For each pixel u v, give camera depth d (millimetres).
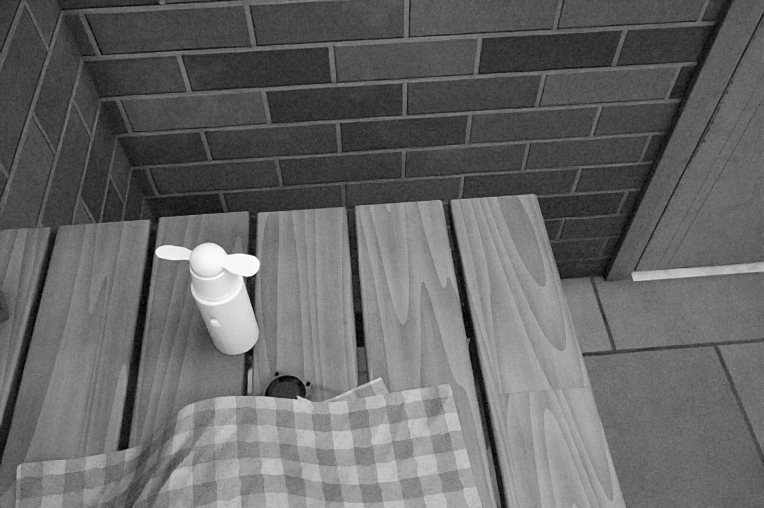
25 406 497
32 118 813
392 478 461
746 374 1442
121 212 1104
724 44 1049
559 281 559
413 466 467
